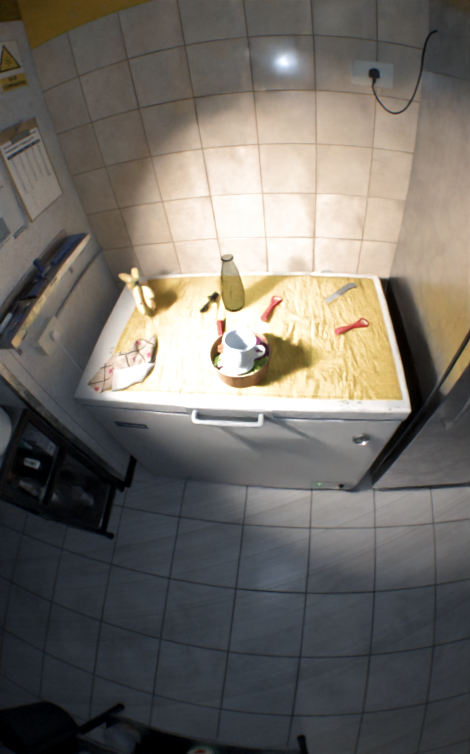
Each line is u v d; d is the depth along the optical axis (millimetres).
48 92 721
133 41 609
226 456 1279
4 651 1038
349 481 1424
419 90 653
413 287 999
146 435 1203
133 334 1153
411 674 924
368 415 897
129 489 1694
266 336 1078
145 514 1601
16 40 477
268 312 1119
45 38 536
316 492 1595
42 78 668
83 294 1257
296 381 961
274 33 590
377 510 1490
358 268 1303
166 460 1420
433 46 459
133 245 1322
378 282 1200
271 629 1194
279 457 1231
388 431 978
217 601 1301
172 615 1263
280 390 948
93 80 713
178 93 780
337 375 958
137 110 827
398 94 687
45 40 543
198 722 889
